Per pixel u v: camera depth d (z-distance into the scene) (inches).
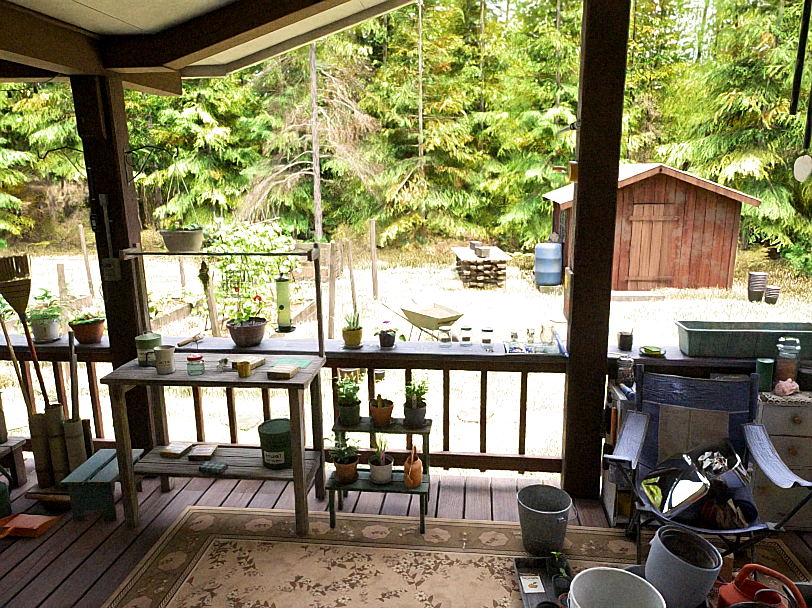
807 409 108.97
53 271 660.81
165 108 856.17
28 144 989.63
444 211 830.90
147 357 113.29
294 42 145.64
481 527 116.50
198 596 99.23
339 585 101.04
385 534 114.71
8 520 122.00
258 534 115.46
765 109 666.94
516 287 504.70
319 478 127.21
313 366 116.67
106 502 120.65
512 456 130.82
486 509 123.02
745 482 94.68
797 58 106.29
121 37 117.13
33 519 122.71
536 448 225.57
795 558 107.02
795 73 106.82
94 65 116.09
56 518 121.77
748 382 102.39
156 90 139.89
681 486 96.67
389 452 133.97
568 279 118.05
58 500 126.00
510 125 808.50
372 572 104.10
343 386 120.80
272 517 121.06
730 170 616.35
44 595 101.06
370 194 822.17
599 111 109.39
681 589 82.98
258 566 106.22
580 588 82.70
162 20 111.26
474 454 131.98
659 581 84.87
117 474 121.19
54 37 105.46
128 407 134.84
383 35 790.06
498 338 372.39
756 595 82.04
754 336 116.23
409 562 106.52
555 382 296.50
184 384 110.40
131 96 852.41
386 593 98.93
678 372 119.84
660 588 84.83
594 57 107.54
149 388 134.90
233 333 128.91
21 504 128.76
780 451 111.25
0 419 132.51
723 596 86.46
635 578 81.92
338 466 114.67
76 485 120.11
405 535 114.32
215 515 122.14
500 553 108.66
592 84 108.54
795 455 109.91
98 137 120.84
